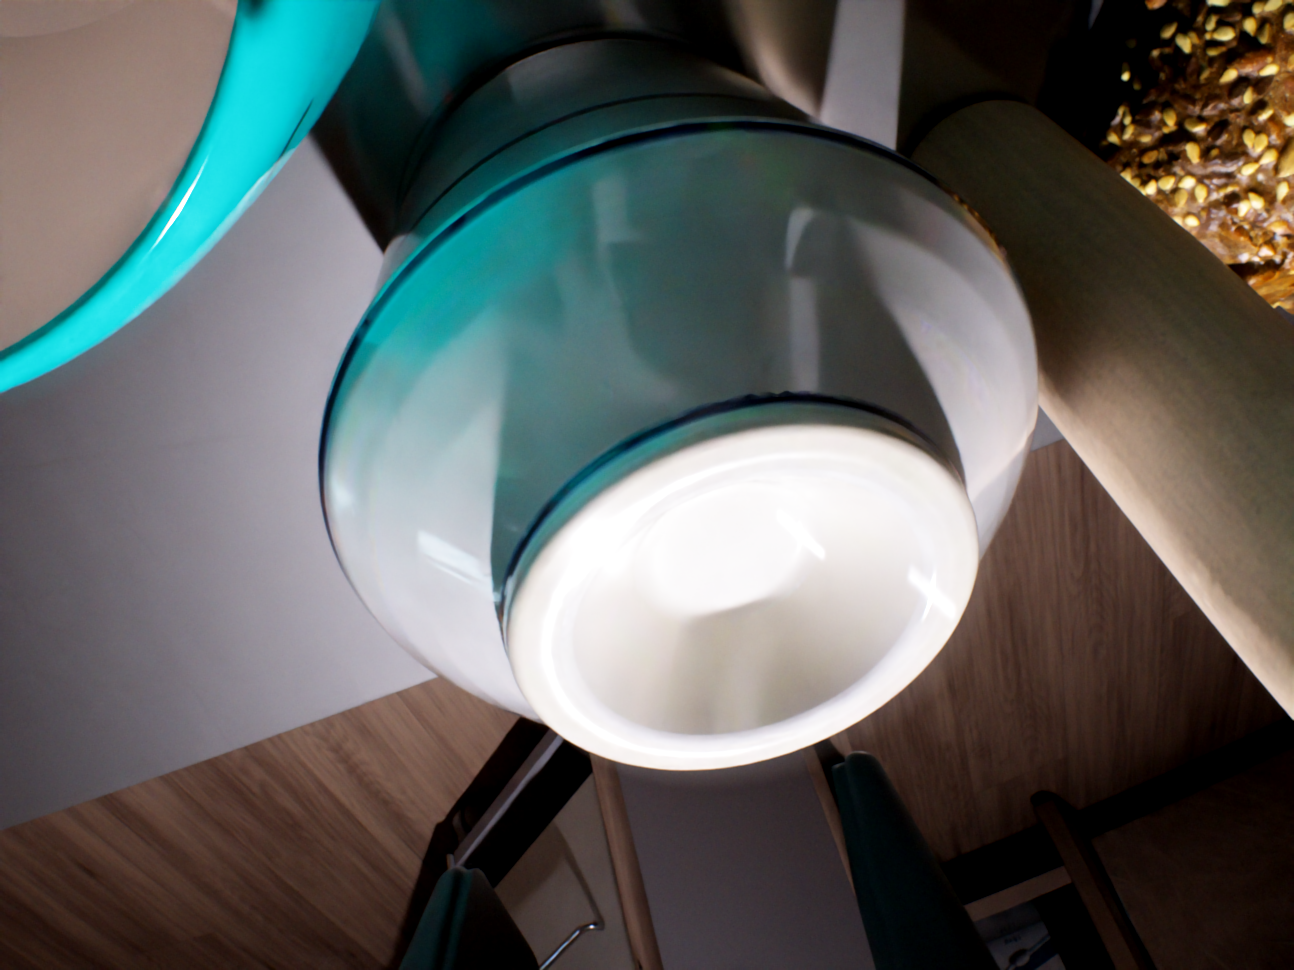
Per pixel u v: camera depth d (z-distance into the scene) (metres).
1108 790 2.163
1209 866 1.923
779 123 0.135
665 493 0.128
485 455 0.134
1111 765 2.101
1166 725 2.055
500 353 0.131
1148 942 1.865
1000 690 1.849
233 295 0.219
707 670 0.160
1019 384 0.154
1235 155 0.203
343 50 0.114
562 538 0.129
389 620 0.163
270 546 0.261
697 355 0.128
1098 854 2.021
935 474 0.134
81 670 0.273
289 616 0.276
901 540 0.144
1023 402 0.157
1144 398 0.158
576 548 0.130
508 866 1.679
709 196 0.130
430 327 0.135
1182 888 1.913
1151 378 0.158
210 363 0.228
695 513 0.150
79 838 1.638
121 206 0.124
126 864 1.699
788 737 0.162
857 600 0.156
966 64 0.219
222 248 0.212
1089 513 1.615
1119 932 1.840
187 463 0.242
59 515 0.243
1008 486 0.161
